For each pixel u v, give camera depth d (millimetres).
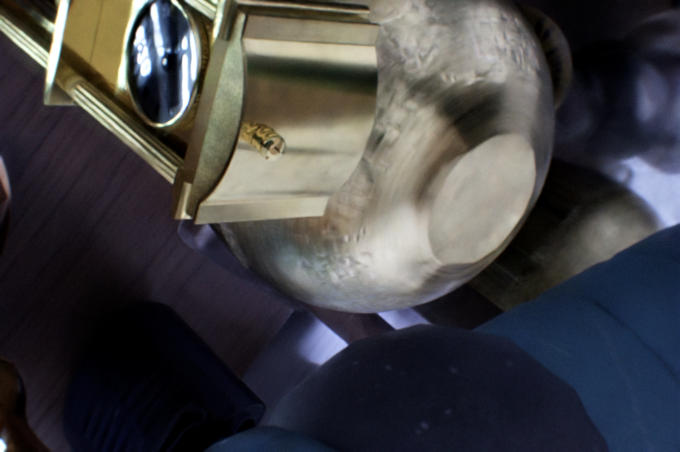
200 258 461
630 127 385
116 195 420
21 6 254
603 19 403
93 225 420
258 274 315
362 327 421
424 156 281
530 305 74
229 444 63
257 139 190
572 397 65
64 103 235
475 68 285
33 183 396
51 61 231
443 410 61
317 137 201
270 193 206
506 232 312
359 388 64
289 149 198
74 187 407
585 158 389
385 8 282
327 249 291
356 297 306
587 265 377
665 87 385
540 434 62
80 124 396
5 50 366
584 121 394
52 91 232
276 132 192
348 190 281
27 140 386
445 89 281
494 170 296
